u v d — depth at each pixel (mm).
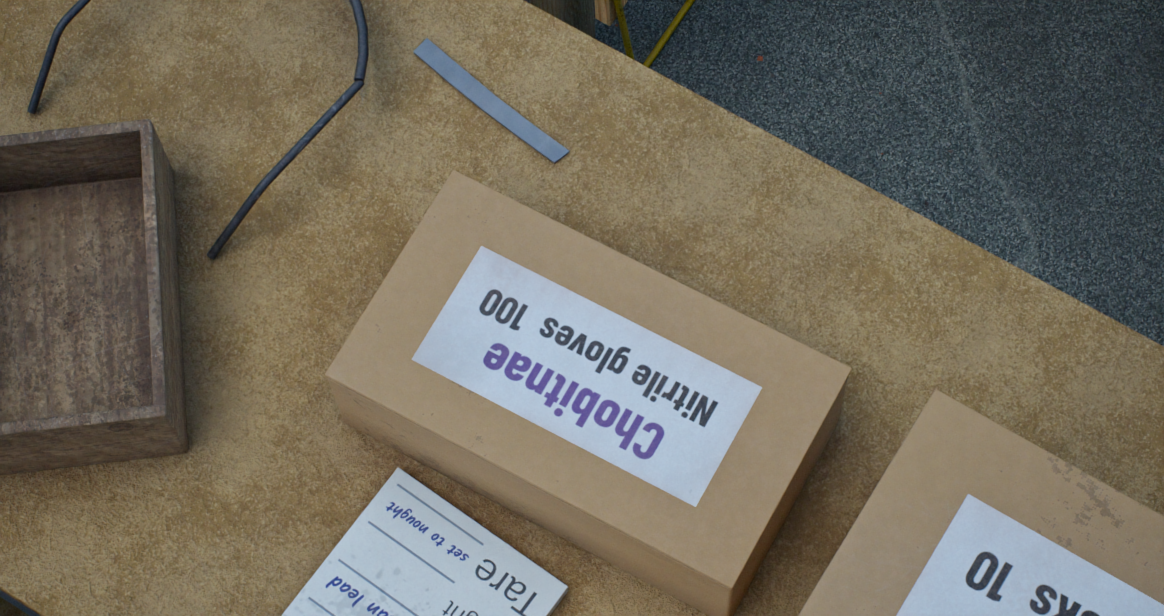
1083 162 2890
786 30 2969
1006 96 2926
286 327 1225
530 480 1117
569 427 1126
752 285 1225
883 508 1044
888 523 1042
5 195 1250
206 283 1235
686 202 1243
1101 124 2908
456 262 1159
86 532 1188
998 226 2863
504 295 1152
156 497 1193
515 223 1166
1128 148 2895
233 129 1267
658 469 1117
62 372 1213
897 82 2938
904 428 1194
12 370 1214
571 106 1266
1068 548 1035
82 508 1192
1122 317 2815
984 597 1028
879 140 2910
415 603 1161
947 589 1030
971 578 1031
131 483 1196
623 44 2970
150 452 1193
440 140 1261
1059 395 1198
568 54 1278
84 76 1282
